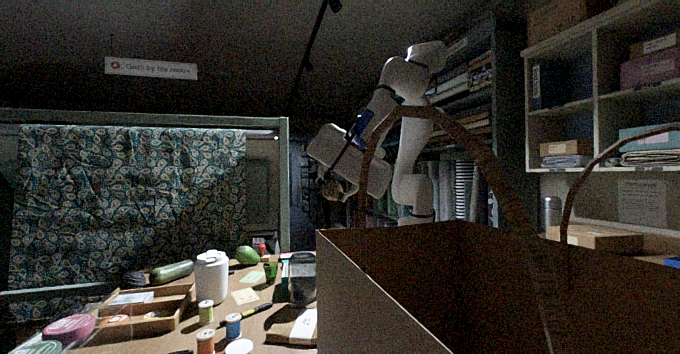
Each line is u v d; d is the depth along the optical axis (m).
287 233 1.141
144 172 1.111
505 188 0.052
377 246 0.230
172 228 1.117
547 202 1.291
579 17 1.139
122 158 1.097
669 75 0.901
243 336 0.552
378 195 0.526
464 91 1.767
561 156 1.222
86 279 1.028
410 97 0.561
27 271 0.987
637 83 0.975
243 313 0.622
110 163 1.085
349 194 0.551
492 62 1.506
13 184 1.087
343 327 0.156
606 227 1.245
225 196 1.179
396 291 0.233
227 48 2.552
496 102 1.489
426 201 0.704
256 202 1.406
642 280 0.138
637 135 0.140
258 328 0.579
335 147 0.575
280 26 2.183
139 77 3.277
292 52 2.655
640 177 1.145
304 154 7.750
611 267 0.150
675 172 1.047
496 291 0.222
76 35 2.280
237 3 1.881
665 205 1.073
